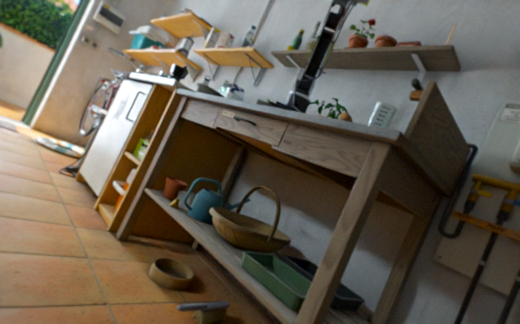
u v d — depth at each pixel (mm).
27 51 4805
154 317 1080
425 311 1077
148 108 1881
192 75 2835
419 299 1099
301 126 988
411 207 983
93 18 3550
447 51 1164
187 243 1959
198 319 1169
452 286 1050
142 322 1028
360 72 1595
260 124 1130
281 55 1849
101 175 1940
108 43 3715
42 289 983
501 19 1233
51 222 1454
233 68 2461
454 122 927
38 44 4842
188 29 3001
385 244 1231
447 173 1017
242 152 1927
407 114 1350
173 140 1599
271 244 1237
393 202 1206
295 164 1475
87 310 975
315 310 742
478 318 983
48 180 2018
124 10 3733
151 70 3693
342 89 1635
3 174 1795
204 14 3173
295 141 984
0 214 1332
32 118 3588
